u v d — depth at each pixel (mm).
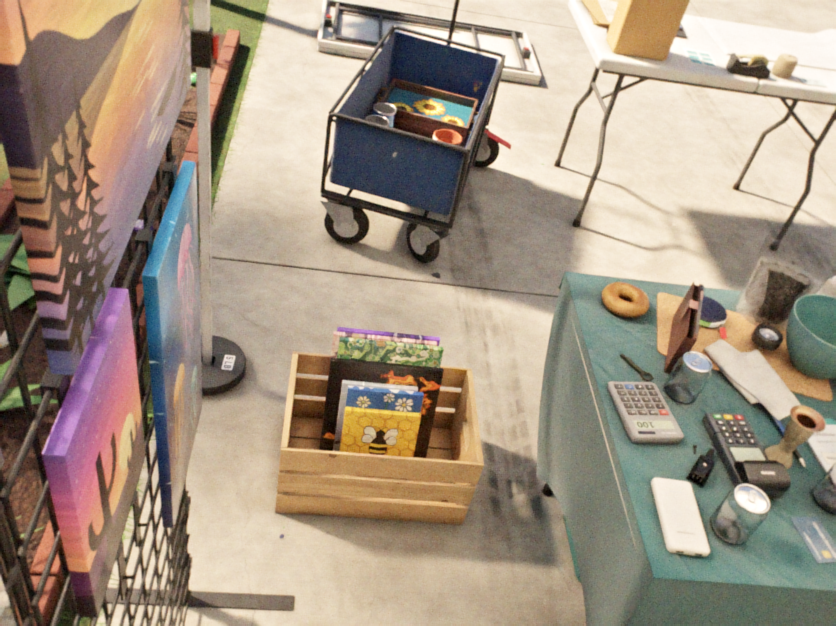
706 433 1464
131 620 1123
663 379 1556
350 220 2866
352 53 4178
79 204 575
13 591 628
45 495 650
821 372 1585
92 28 568
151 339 960
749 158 3713
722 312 1711
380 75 3212
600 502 1481
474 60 3267
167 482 1151
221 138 3351
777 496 1363
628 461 1377
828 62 3125
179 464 1213
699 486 1361
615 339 1624
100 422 705
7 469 1958
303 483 1954
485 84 3320
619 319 1677
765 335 1653
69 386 662
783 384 1580
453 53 3268
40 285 546
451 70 3314
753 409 1536
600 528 1487
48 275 540
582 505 1658
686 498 1316
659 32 2792
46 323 569
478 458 1948
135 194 742
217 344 2388
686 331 1507
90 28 563
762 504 1238
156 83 787
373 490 1986
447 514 2069
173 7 835
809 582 1254
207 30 1666
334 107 2643
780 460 1424
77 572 721
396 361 2083
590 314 1673
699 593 1246
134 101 706
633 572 1292
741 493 1248
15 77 447
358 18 4523
